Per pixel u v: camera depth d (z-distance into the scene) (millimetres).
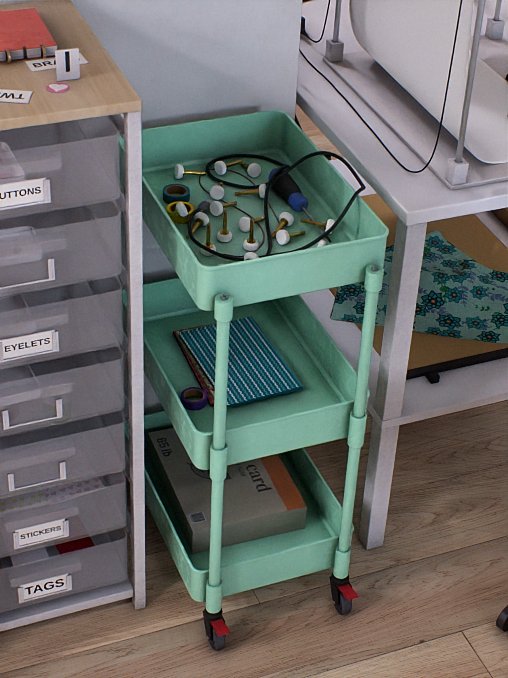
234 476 2506
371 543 2553
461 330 2592
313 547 2355
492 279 2736
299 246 2113
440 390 2445
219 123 2285
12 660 2314
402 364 2307
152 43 2208
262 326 2464
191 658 2334
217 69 2282
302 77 2469
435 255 2801
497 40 2616
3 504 2315
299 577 2496
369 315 2058
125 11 2158
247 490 2477
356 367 2490
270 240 2111
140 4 2161
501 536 2604
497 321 2616
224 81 2300
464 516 2644
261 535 2453
